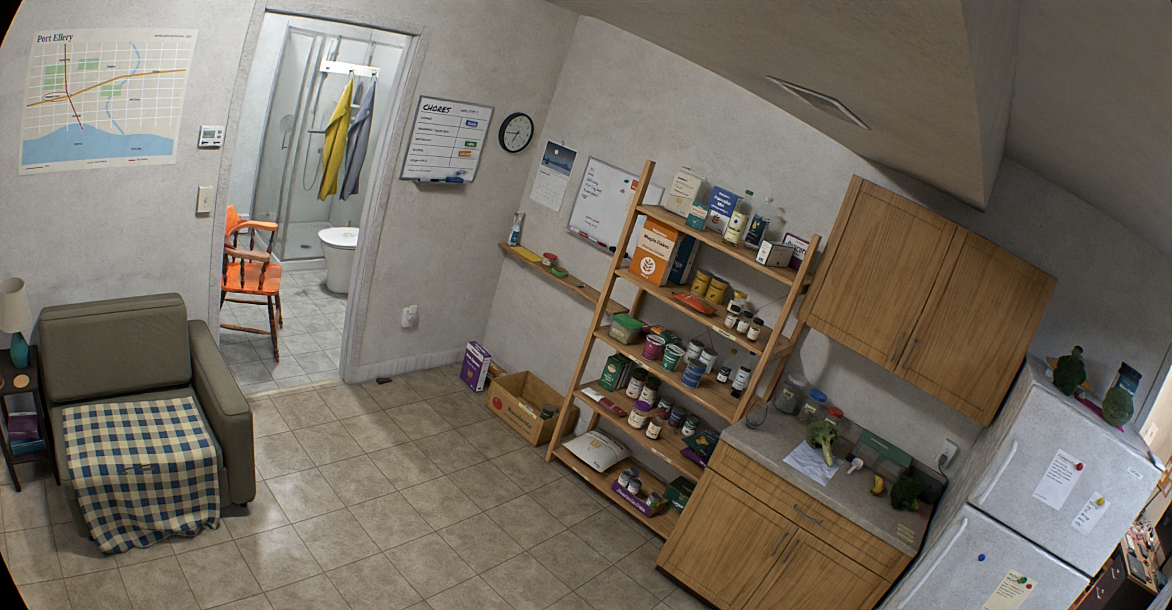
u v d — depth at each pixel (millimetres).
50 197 1505
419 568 2275
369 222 3006
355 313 3177
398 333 3493
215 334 2477
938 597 1682
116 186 1776
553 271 3499
